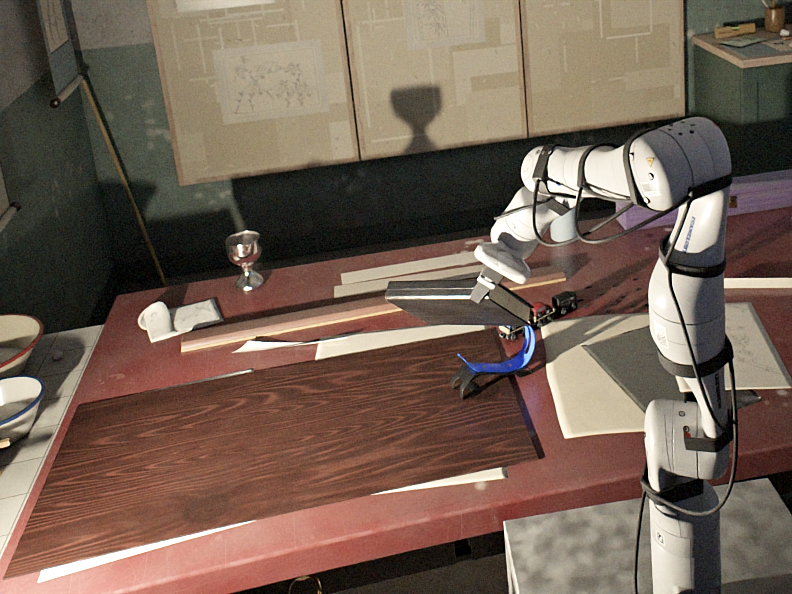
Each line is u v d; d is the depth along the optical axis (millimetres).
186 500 1564
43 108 3371
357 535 1461
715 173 995
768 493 1485
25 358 2049
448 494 1528
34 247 3112
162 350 2037
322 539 1456
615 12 4198
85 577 1431
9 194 2946
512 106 4211
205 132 3956
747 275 2163
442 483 1553
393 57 4040
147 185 4018
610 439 1630
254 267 4161
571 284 2179
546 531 1438
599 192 1145
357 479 1575
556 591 1329
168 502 1564
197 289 2302
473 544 1588
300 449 1664
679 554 1194
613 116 4326
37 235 3154
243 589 1441
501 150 4313
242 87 3937
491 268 1420
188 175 3988
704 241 1052
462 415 1720
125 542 1486
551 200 1310
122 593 1400
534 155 1291
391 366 1894
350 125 4078
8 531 1615
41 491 1623
